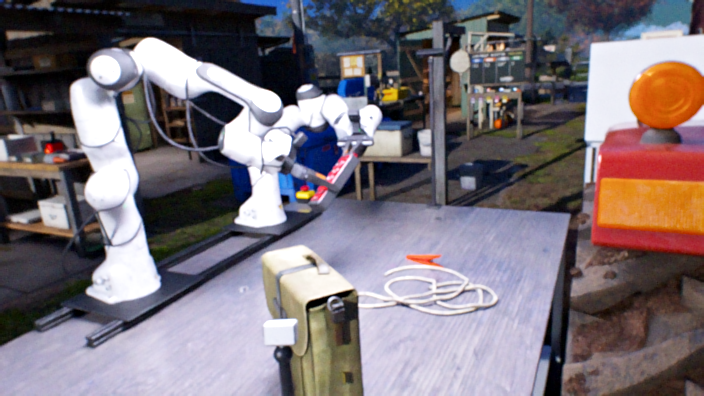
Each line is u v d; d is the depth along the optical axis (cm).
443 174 466.8
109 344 128.5
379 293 146.0
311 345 84.8
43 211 470.0
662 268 84.0
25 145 475.1
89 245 478.2
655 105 95.9
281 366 66.7
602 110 360.4
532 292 140.1
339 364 87.5
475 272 155.6
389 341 120.6
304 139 142.8
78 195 484.3
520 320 125.9
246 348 122.0
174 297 150.4
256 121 136.0
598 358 82.5
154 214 568.2
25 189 558.3
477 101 1211.9
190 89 134.4
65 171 422.7
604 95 357.2
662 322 81.4
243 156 136.8
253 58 982.2
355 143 167.6
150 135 1076.1
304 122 219.7
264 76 1131.5
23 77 503.4
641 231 82.0
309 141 536.0
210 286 159.1
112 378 113.8
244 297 149.6
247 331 129.9
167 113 1132.7
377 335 123.6
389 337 122.3
